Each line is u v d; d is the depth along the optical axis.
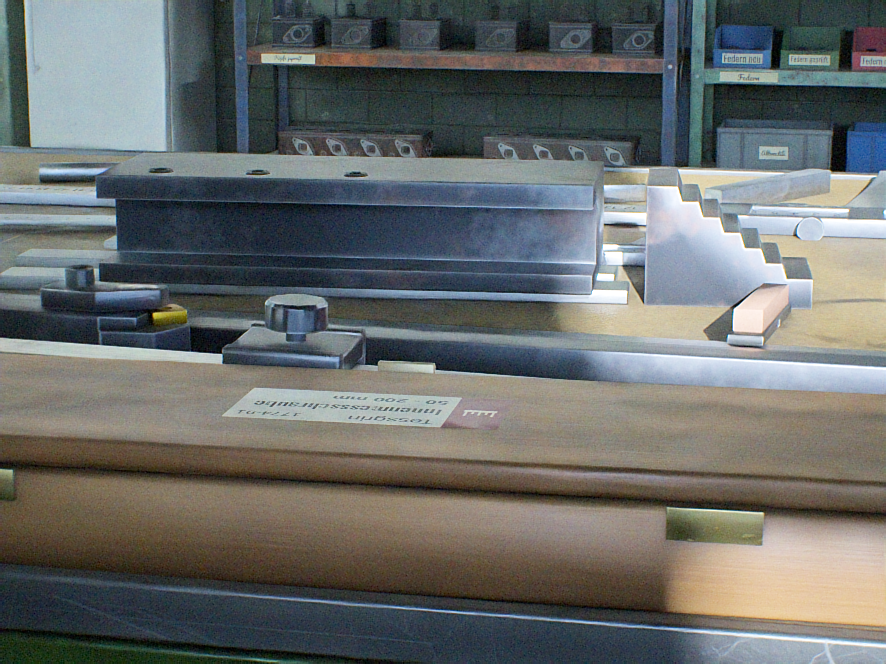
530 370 0.673
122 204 0.848
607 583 0.474
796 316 0.794
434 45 7.380
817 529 0.462
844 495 0.459
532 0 7.648
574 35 7.261
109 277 0.828
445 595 0.482
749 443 0.489
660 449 0.484
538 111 7.732
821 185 1.101
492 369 0.676
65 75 7.504
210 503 0.488
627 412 0.517
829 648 0.450
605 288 0.818
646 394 0.535
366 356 0.687
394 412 0.516
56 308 0.683
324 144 7.565
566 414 0.515
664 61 7.067
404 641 0.472
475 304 0.816
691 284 0.810
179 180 0.815
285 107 7.923
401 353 0.683
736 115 7.573
